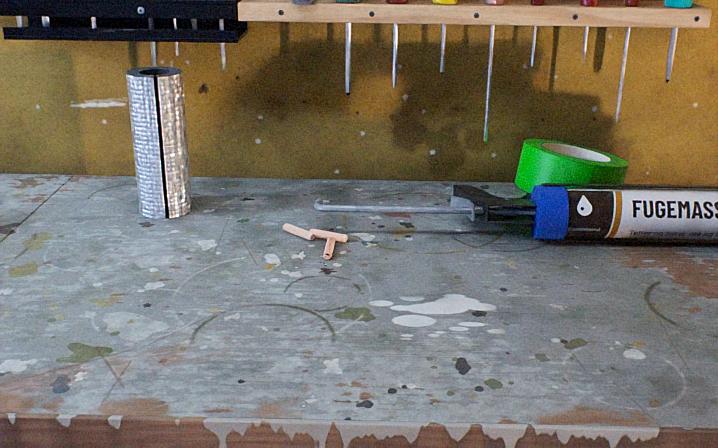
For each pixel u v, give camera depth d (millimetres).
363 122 970
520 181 908
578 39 930
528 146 898
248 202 918
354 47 938
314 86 955
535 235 816
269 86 956
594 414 554
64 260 770
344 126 973
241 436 547
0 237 819
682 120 962
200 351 623
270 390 576
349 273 752
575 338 648
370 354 622
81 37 871
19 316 670
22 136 984
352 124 972
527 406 562
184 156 863
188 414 548
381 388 580
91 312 677
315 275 747
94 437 550
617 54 935
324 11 855
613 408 561
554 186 812
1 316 669
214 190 953
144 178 857
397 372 599
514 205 806
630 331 659
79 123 977
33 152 992
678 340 647
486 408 559
